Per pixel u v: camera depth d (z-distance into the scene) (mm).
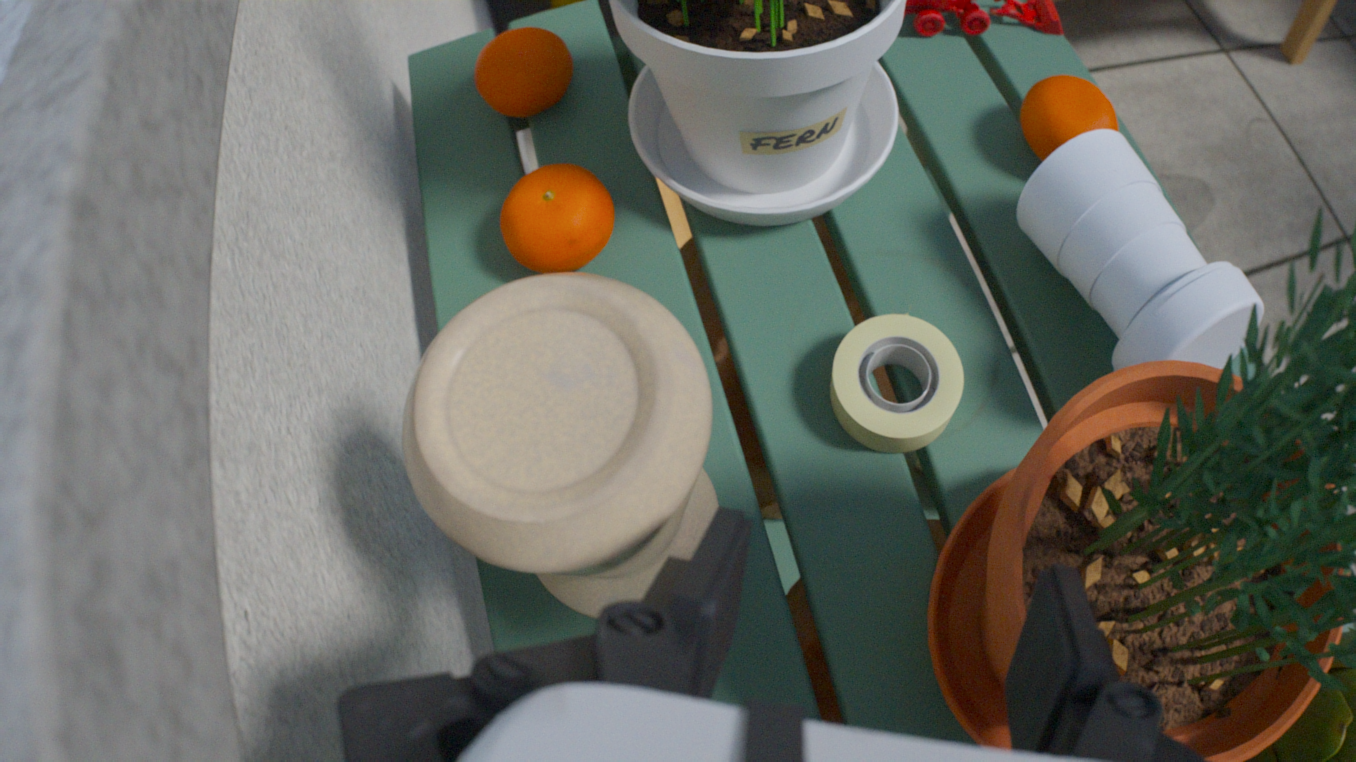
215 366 210
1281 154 1200
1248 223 1154
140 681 93
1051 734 127
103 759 79
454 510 183
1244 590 159
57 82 116
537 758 89
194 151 149
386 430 342
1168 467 238
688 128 375
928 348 348
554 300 199
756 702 104
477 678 122
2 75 123
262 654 190
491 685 120
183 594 111
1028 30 440
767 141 357
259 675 185
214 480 194
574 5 484
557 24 478
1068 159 327
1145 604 223
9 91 119
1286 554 136
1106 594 225
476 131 450
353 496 286
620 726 96
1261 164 1196
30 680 74
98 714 82
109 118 117
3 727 71
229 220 238
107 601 92
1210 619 216
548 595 345
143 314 120
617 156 431
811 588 334
